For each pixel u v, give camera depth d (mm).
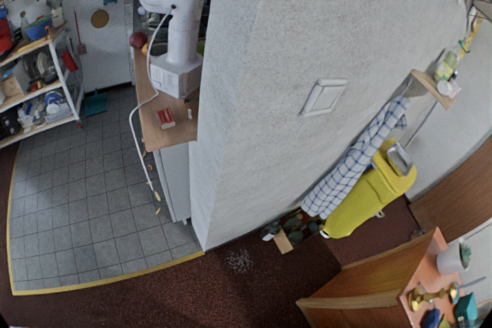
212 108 330
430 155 1355
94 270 827
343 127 512
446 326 261
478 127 836
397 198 1686
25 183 925
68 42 1064
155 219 1139
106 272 848
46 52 998
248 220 872
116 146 1373
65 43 1076
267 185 584
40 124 1111
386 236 1387
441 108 1158
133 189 1215
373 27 236
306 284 1072
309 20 191
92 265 840
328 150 607
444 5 234
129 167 1301
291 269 1124
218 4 221
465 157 1001
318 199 880
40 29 654
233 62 228
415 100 777
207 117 366
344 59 276
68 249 831
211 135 369
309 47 227
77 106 1323
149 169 1332
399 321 363
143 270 930
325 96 319
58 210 944
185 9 369
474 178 902
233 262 1091
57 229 870
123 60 1564
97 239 946
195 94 542
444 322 274
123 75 1685
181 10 370
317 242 1269
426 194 1408
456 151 1085
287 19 180
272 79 248
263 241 1210
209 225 655
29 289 528
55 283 661
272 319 905
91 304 692
